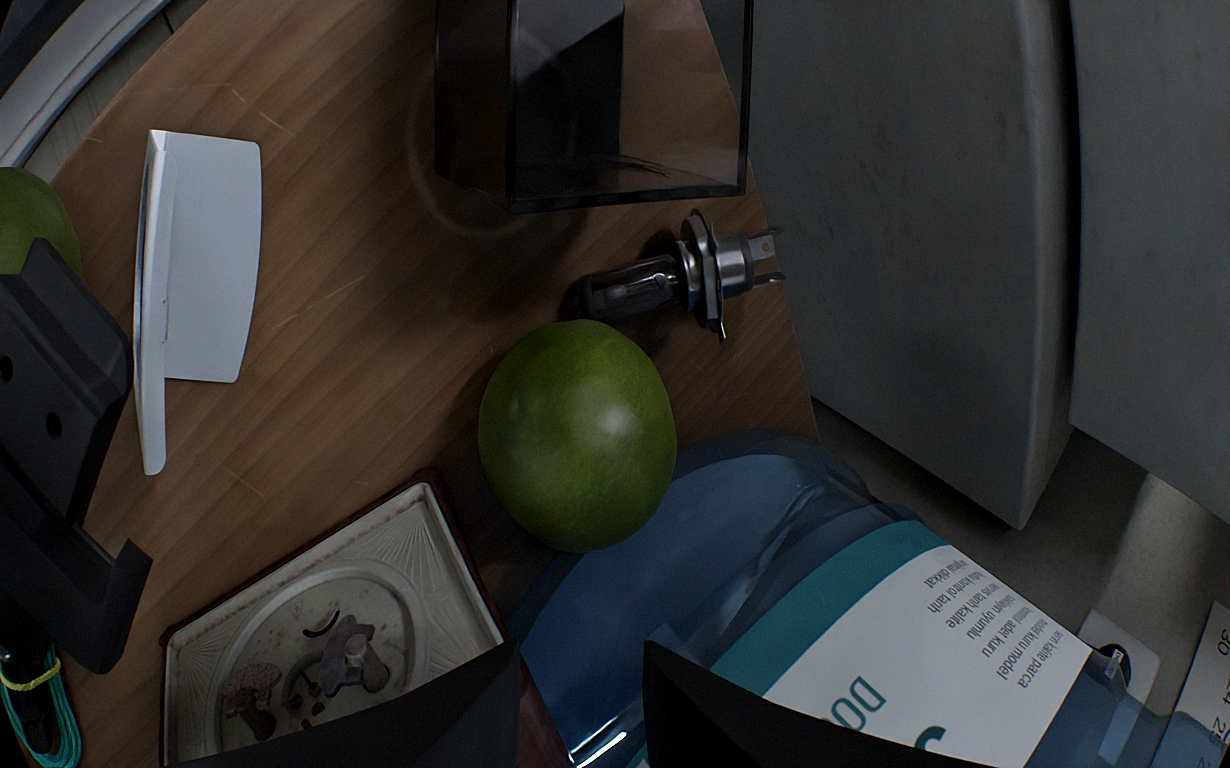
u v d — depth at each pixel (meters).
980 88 0.263
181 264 0.164
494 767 0.081
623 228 0.256
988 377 0.369
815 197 0.439
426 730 0.061
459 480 0.249
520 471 0.197
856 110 0.354
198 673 0.175
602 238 0.253
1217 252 0.193
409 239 0.210
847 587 0.198
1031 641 0.166
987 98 0.263
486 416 0.208
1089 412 0.336
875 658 0.172
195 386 0.179
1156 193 0.220
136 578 0.062
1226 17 0.132
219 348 0.180
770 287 0.312
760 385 0.328
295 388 0.201
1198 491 0.257
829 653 0.179
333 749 0.051
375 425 0.222
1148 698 0.286
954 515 0.486
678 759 0.081
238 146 0.166
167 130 0.150
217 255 0.171
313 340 0.201
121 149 0.142
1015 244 0.295
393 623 0.189
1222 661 0.250
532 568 0.282
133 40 0.585
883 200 0.378
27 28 0.305
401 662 0.176
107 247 0.147
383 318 0.213
